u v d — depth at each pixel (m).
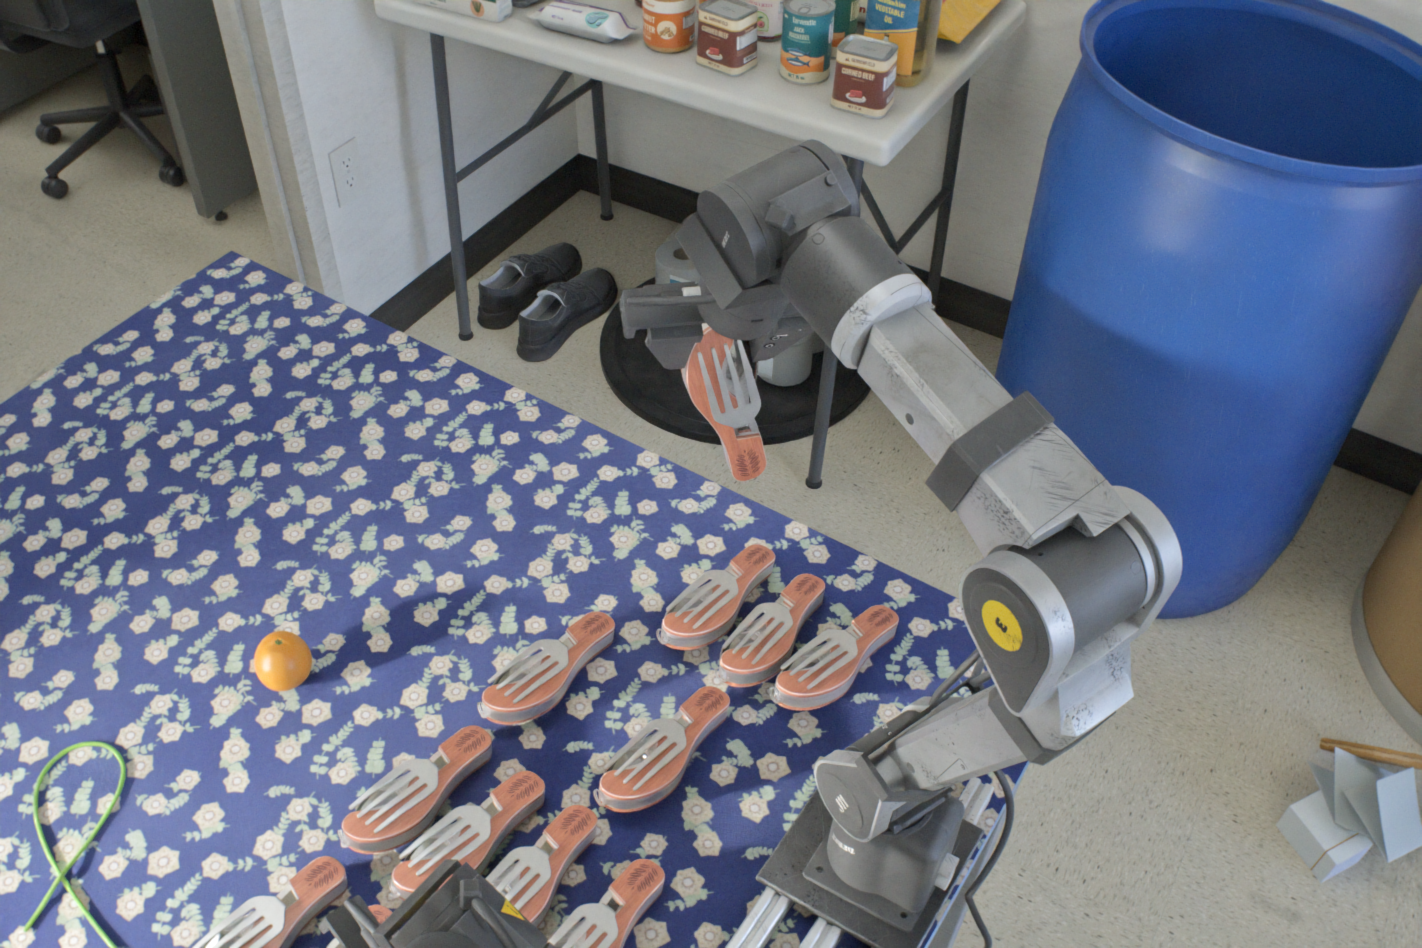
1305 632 1.998
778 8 1.837
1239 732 1.855
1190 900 1.654
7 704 1.002
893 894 0.862
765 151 2.566
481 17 1.922
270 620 1.077
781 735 1.006
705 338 0.847
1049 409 1.841
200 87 2.593
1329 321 1.530
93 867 0.898
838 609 1.102
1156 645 1.978
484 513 1.177
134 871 0.898
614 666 1.052
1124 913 1.641
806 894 0.877
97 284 2.633
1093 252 1.633
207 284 1.434
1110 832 1.732
